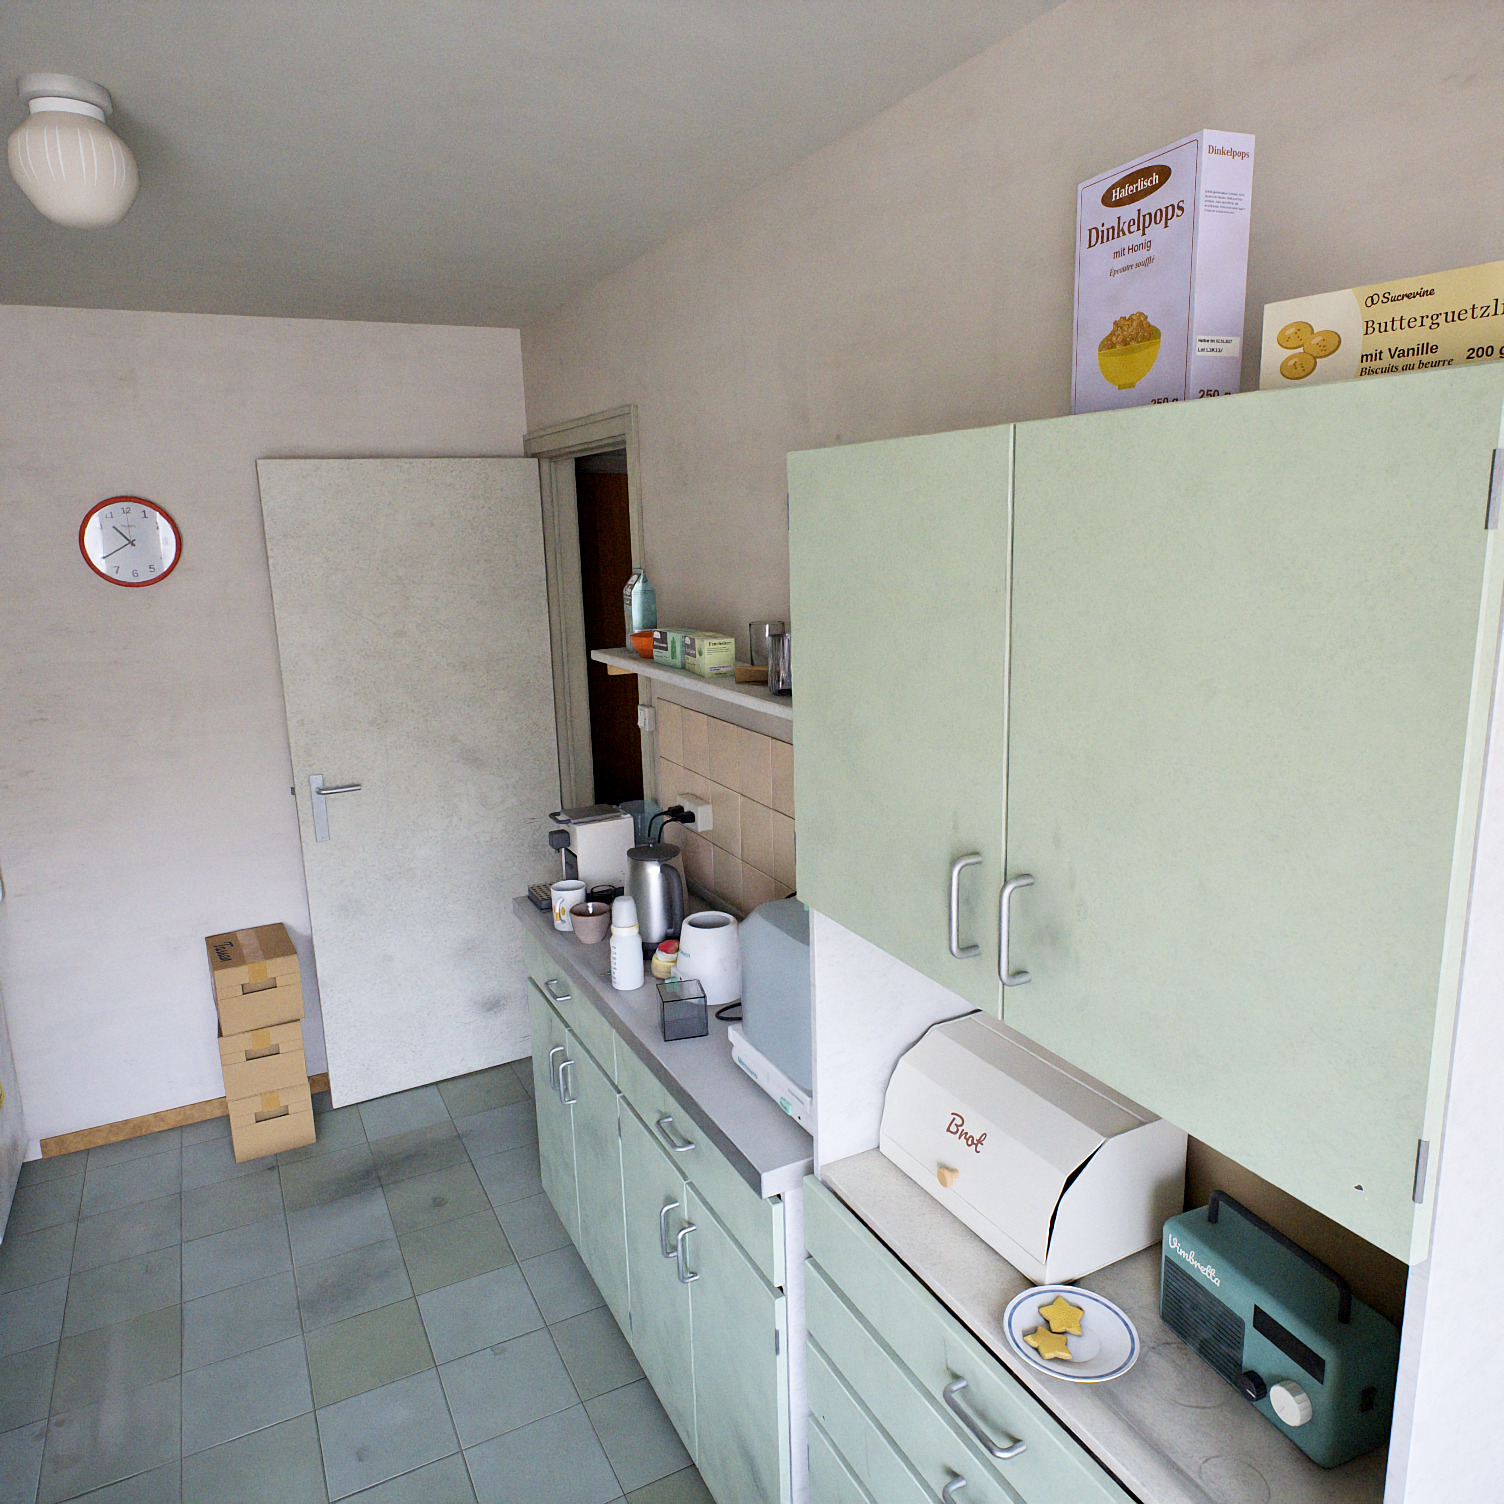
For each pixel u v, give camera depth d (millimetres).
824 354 1891
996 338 1499
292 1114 3231
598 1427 2220
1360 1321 1015
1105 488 868
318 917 3328
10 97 1508
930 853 1143
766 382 2084
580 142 1760
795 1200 1569
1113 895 913
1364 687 694
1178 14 1182
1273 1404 1028
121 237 2241
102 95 1479
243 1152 3184
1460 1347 757
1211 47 1151
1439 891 667
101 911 3201
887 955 1495
